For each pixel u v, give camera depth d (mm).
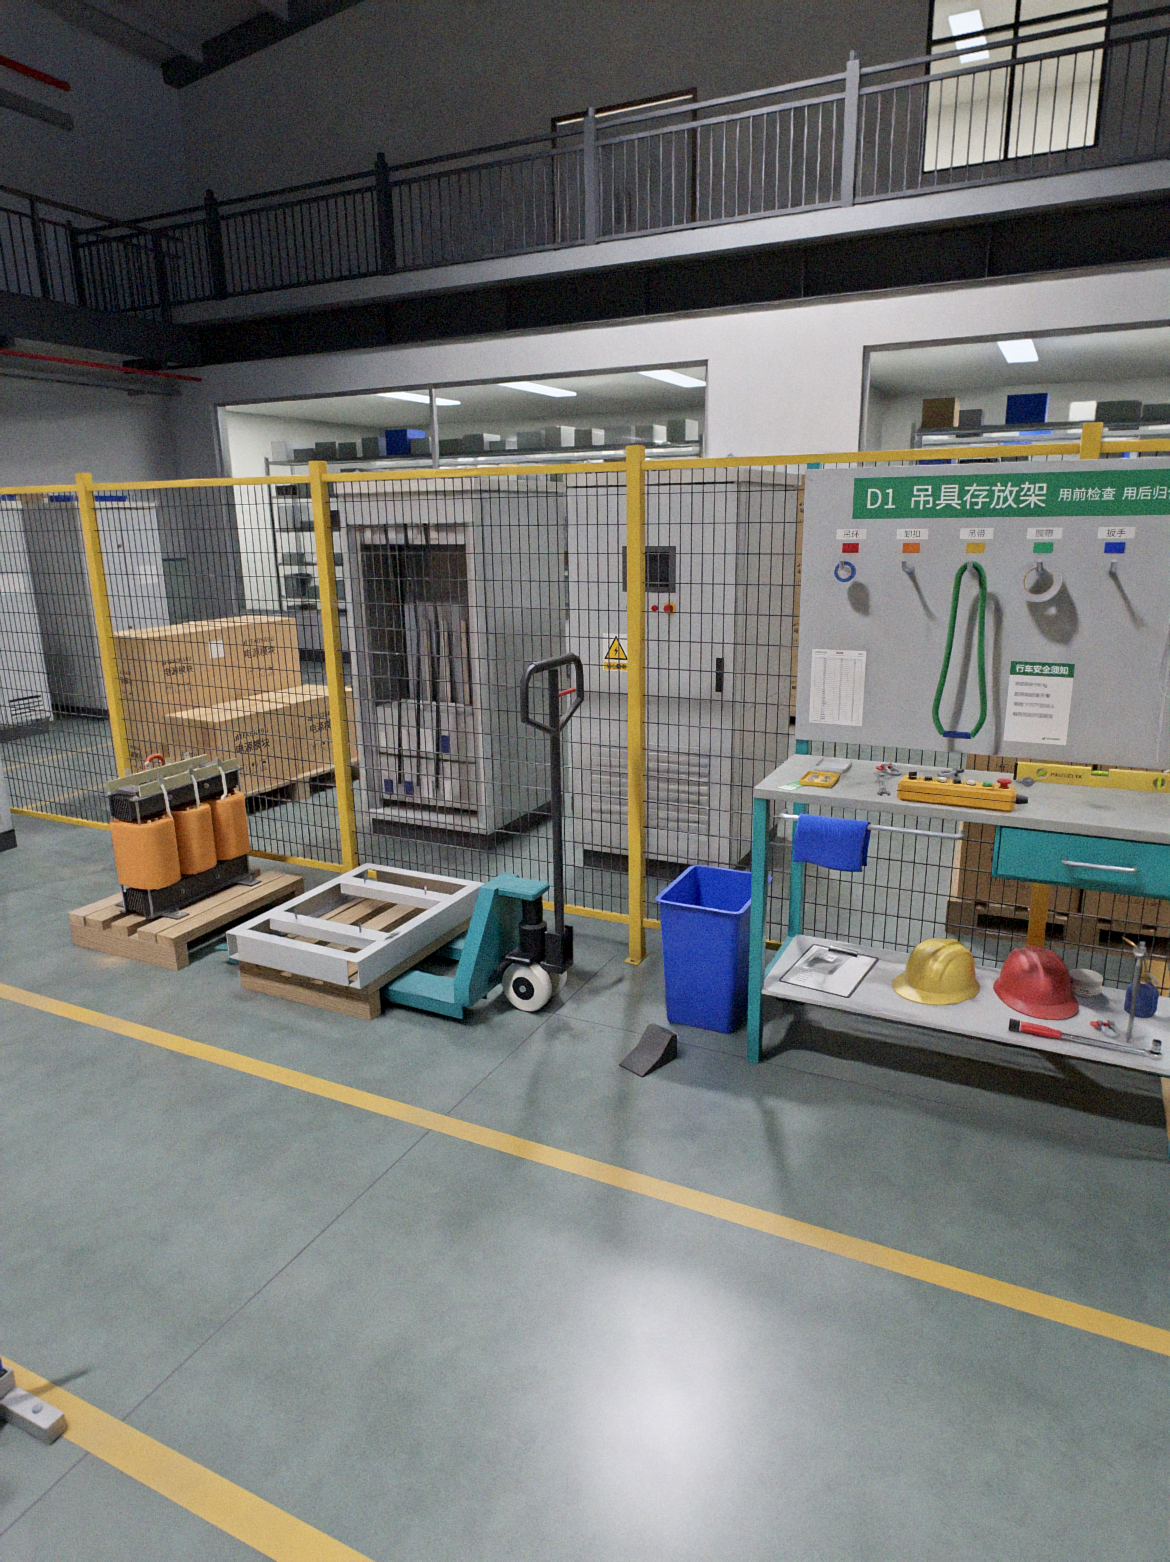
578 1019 3377
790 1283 2207
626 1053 3160
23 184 11553
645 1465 1790
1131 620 2734
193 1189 2550
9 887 4693
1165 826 2455
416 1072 3071
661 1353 2028
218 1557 1643
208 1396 1946
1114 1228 2359
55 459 10833
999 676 2920
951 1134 2724
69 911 4391
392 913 3950
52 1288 2227
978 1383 1947
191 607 12697
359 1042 3252
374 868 4170
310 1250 2330
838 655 3114
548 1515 1703
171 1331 2103
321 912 3961
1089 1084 2949
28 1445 1848
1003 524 2817
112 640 4744
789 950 3291
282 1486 1762
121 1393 1956
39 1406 1874
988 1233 2349
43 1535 1683
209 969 3800
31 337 9794
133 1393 1955
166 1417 1902
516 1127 2786
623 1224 2399
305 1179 2581
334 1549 1652
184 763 4196
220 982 3691
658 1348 2041
